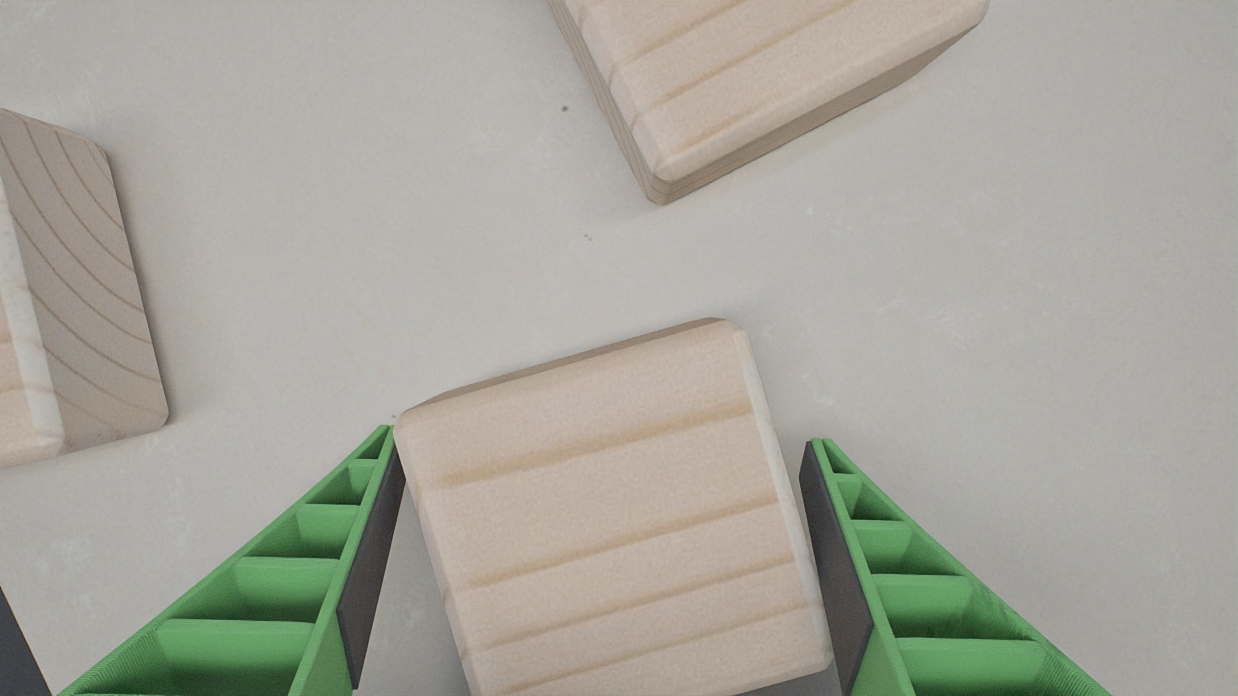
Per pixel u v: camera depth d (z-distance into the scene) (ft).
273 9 0.686
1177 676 0.705
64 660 0.714
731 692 0.552
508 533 0.545
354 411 0.701
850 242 0.690
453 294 0.696
